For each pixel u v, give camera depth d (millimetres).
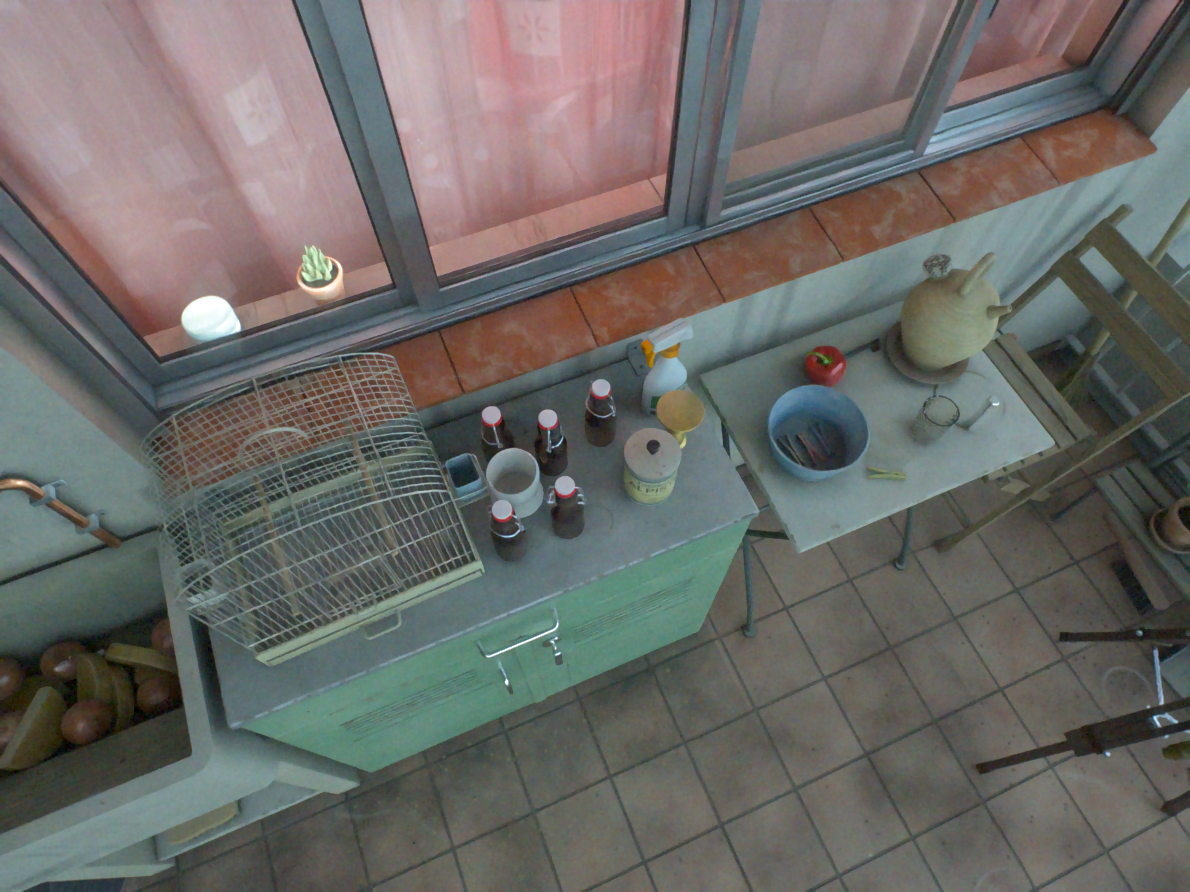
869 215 1461
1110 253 1708
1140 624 2072
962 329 1412
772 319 1565
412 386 1289
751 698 1986
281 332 1284
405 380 1293
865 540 2184
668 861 1815
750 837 1838
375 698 1343
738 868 1808
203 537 906
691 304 1369
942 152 1503
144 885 1794
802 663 2026
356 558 1265
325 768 1656
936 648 2044
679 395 1295
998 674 2012
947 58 1328
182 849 1748
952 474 1477
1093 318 2361
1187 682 2000
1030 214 1631
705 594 1693
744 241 1428
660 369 1293
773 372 1585
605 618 1508
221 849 1828
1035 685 1999
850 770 1906
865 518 1436
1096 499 2241
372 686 1277
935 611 2090
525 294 1358
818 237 1436
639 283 1384
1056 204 1640
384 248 1220
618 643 1749
